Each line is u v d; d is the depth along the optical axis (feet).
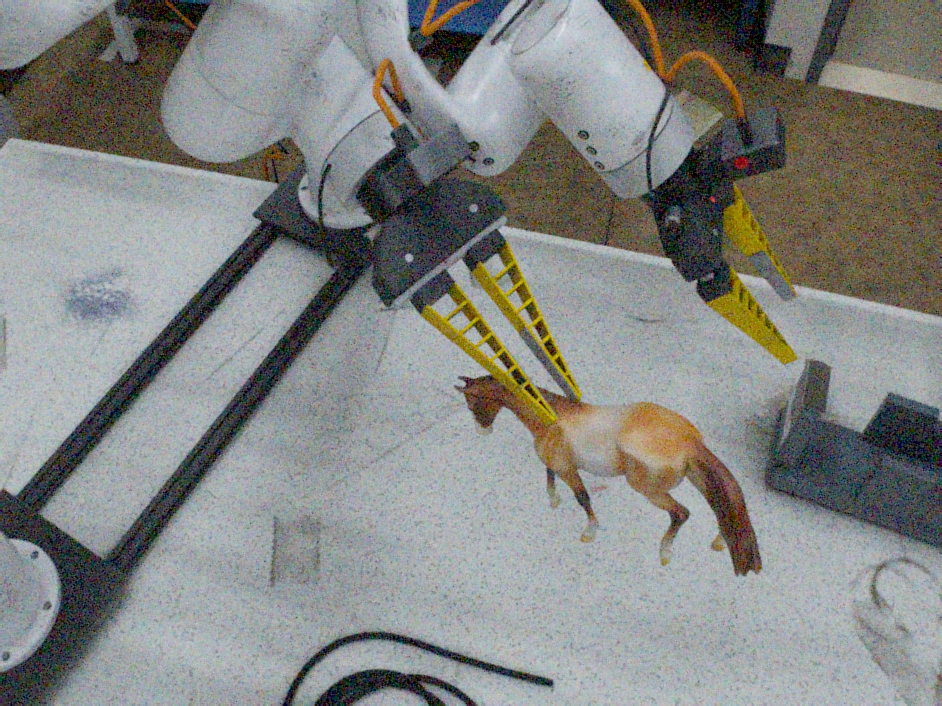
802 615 2.519
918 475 2.425
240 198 3.607
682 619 2.521
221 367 3.086
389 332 3.172
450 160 1.704
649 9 9.172
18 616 2.332
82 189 3.662
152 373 3.046
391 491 2.786
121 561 2.573
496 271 3.345
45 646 2.395
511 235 3.459
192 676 2.435
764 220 7.231
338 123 1.856
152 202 3.603
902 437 2.674
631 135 1.837
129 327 3.201
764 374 3.044
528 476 2.814
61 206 3.602
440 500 2.766
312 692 2.409
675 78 8.421
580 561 2.636
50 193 3.653
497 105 1.950
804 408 2.486
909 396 2.980
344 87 1.863
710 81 8.396
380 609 2.553
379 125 1.861
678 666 2.439
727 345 3.123
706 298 2.028
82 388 3.038
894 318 3.193
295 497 2.776
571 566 2.627
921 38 8.925
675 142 1.870
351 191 1.895
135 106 8.255
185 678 2.431
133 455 2.872
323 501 2.767
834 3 7.684
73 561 2.551
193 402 2.998
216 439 2.828
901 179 7.552
